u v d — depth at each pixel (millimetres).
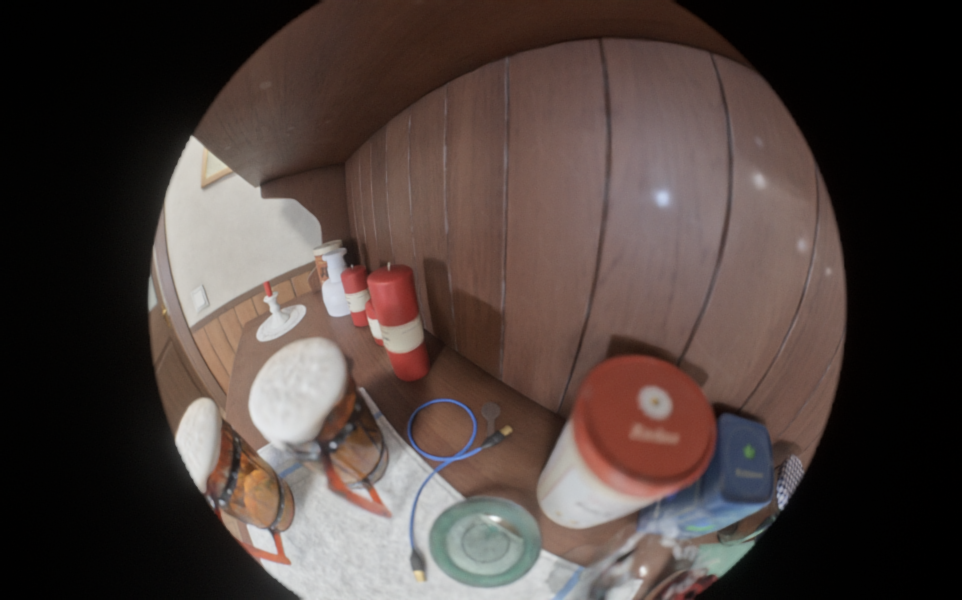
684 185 93
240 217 317
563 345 215
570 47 82
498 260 231
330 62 58
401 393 281
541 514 145
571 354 212
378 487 154
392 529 115
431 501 153
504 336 269
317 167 417
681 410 90
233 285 358
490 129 171
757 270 70
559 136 137
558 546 110
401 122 249
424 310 390
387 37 58
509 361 281
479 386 302
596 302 175
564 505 111
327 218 521
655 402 99
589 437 87
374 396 269
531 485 176
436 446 215
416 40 74
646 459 70
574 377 219
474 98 162
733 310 93
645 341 154
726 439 75
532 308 224
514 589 69
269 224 432
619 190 128
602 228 150
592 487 82
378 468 154
